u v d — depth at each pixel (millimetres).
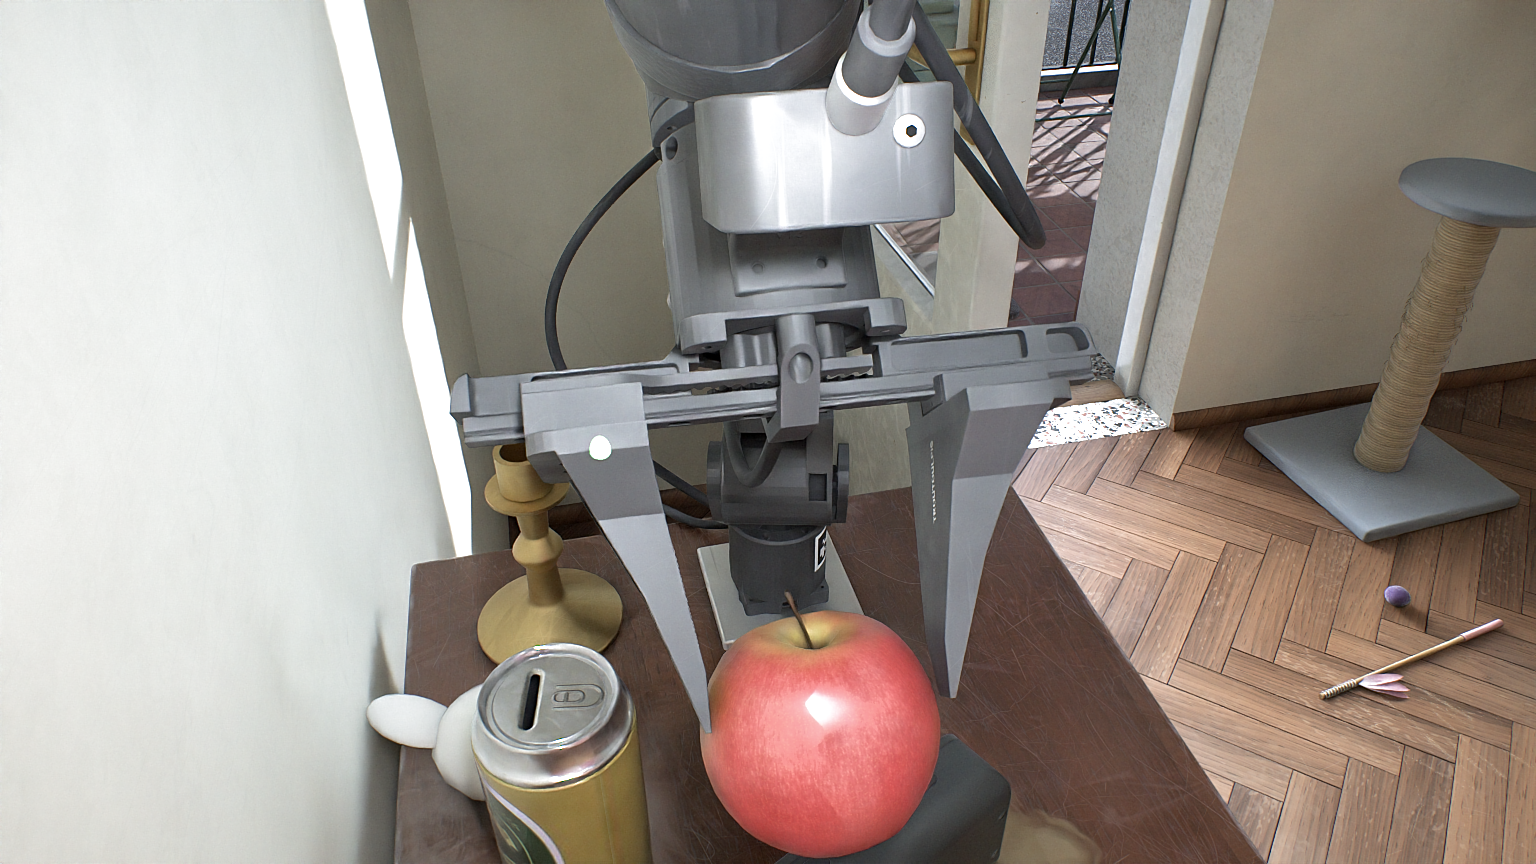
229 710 409
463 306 1724
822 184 199
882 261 1336
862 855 460
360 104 949
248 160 549
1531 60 2006
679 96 278
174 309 412
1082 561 1985
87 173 349
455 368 1454
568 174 1716
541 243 1771
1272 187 2036
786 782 260
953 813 480
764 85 262
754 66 255
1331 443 2223
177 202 432
